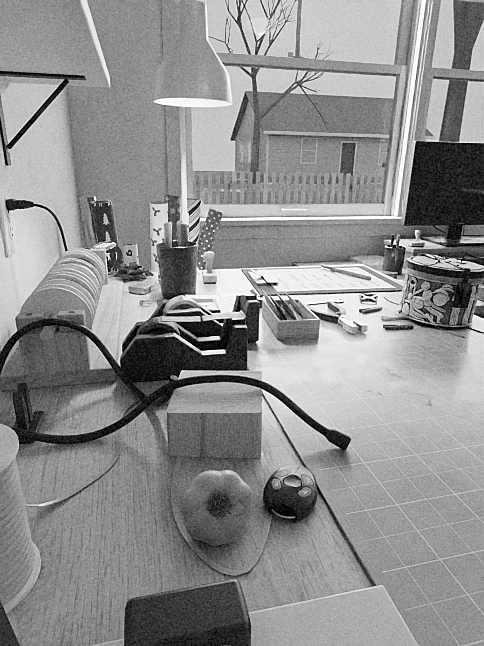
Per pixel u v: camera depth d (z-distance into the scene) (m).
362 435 0.419
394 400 0.483
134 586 0.270
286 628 0.225
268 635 0.221
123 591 0.267
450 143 1.741
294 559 0.290
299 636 0.221
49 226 1.100
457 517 0.323
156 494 0.345
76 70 0.701
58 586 0.269
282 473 0.350
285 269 1.072
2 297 0.699
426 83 1.838
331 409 0.463
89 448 0.399
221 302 0.822
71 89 1.564
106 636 0.242
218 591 0.211
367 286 0.933
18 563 0.259
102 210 1.114
